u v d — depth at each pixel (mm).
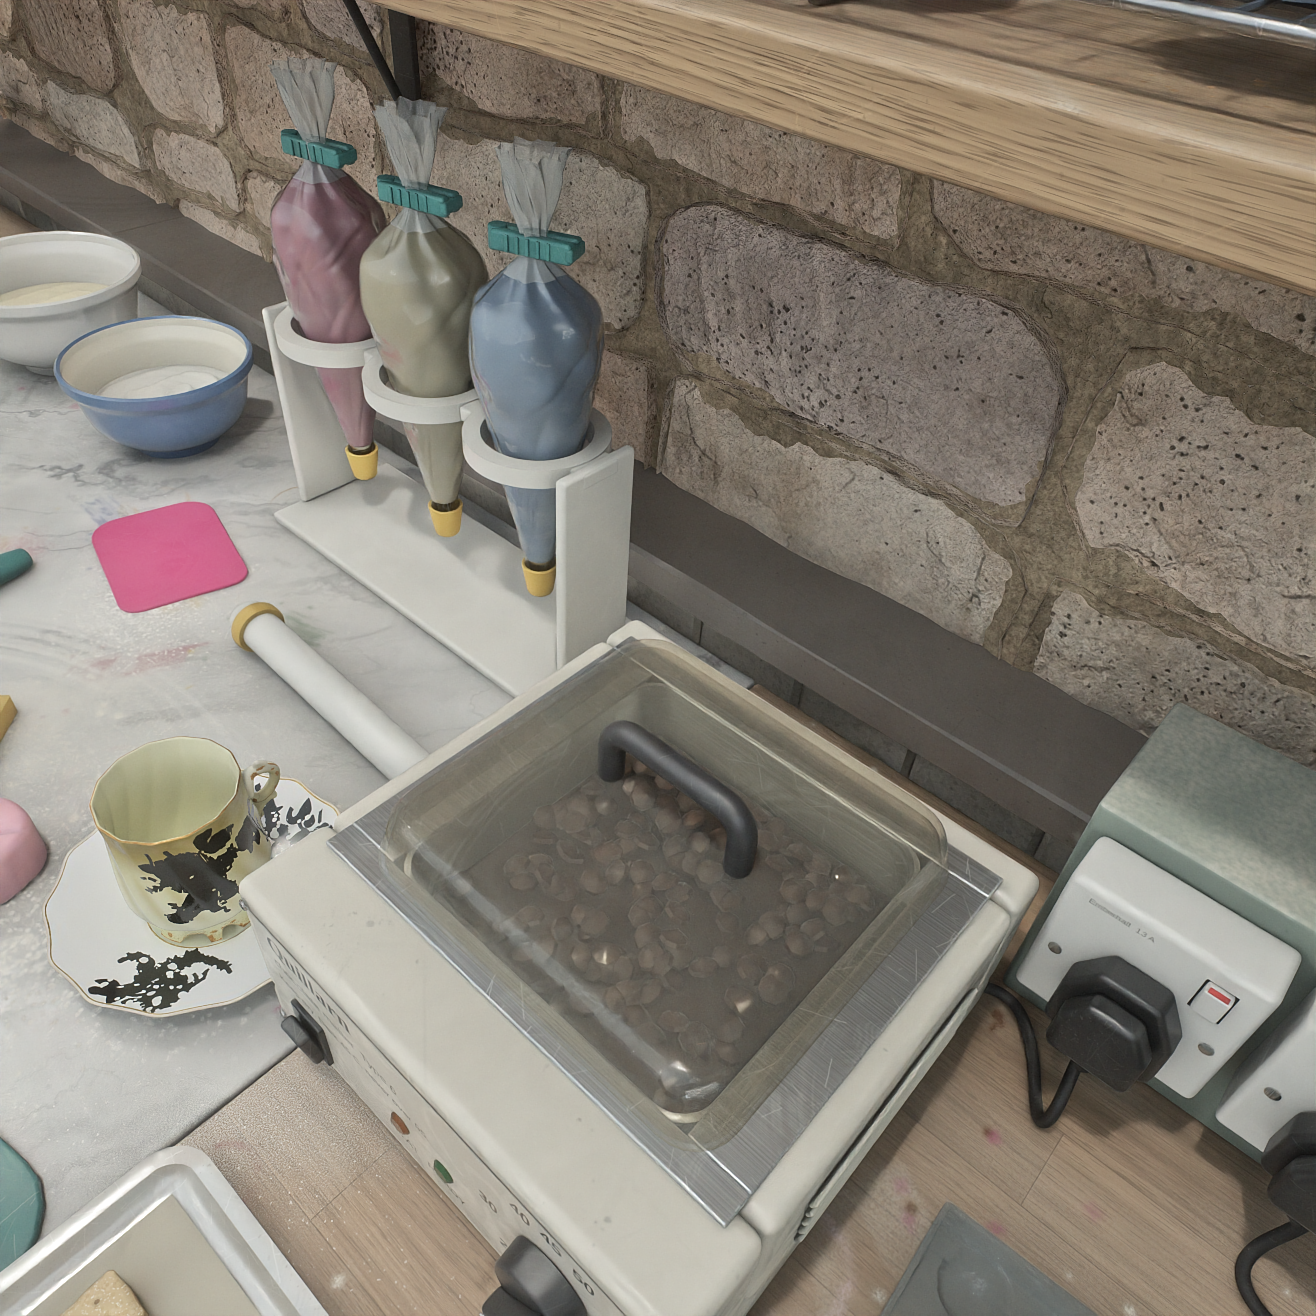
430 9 376
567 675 532
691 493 788
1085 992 434
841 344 629
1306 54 307
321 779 619
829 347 636
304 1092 481
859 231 591
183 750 517
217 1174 441
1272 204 230
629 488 619
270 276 1032
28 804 593
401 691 677
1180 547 552
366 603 740
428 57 761
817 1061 383
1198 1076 436
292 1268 417
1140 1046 413
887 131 282
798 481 714
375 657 700
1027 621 640
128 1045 492
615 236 718
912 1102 494
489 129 758
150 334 887
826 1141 365
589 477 583
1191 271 484
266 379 969
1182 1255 451
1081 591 603
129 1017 503
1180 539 549
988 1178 470
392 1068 389
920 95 271
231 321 992
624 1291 327
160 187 1147
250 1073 486
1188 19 238
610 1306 337
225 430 854
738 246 649
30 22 1159
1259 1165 482
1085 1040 429
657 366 760
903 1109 492
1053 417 565
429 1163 429
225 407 835
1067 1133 488
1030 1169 474
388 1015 390
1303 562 511
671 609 788
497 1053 381
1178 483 538
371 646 708
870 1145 416
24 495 812
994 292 558
